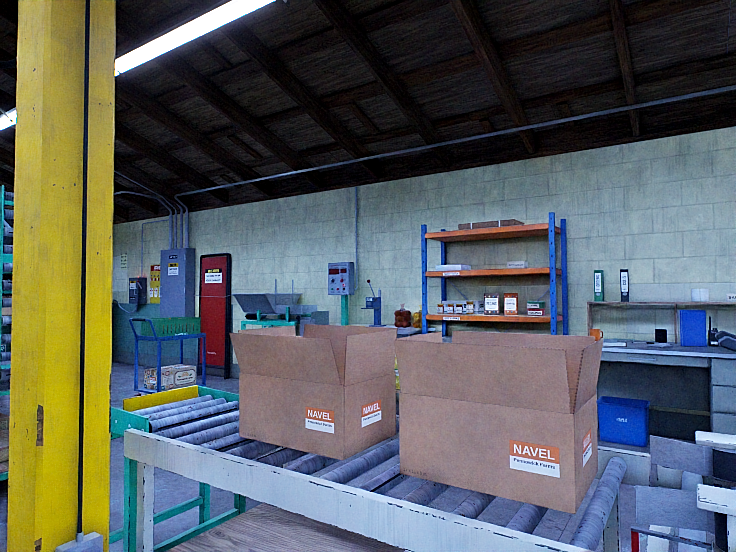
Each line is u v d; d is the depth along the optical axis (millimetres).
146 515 1524
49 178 1269
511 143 4591
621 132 4073
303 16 3676
